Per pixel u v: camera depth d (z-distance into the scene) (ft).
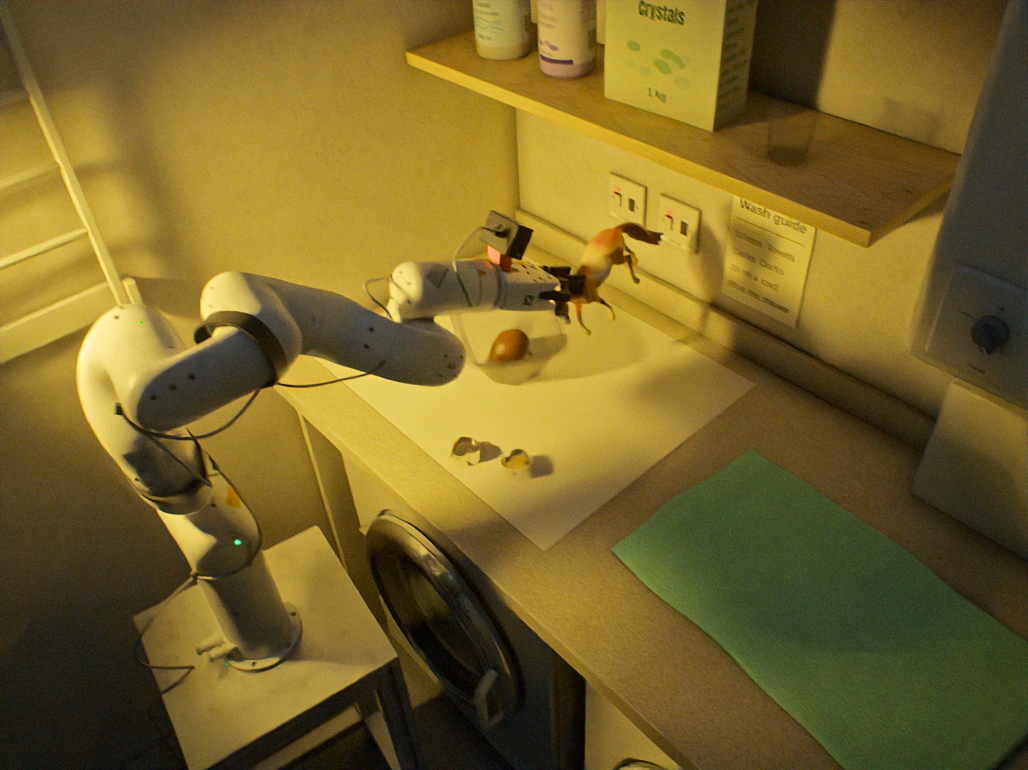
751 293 4.627
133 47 3.697
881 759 3.035
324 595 4.422
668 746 3.170
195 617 4.355
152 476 3.212
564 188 5.436
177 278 4.357
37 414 4.173
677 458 4.252
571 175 5.323
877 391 4.270
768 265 4.443
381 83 4.656
